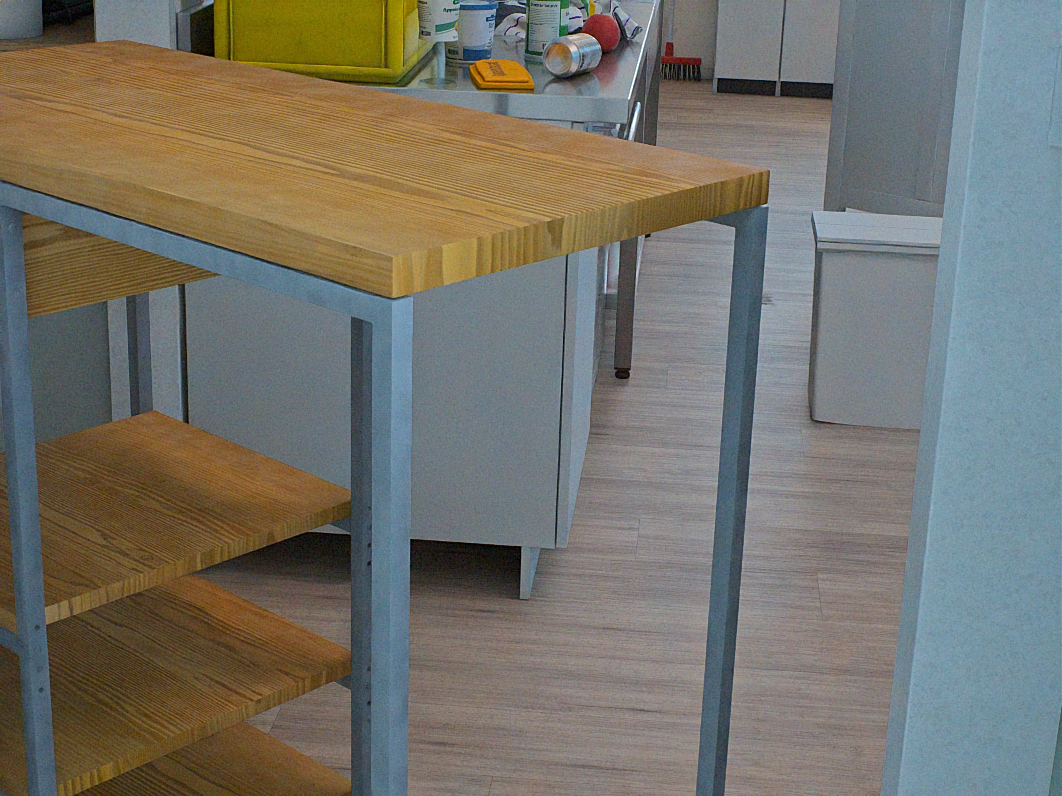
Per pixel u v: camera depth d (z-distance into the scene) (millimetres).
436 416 3033
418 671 2873
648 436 3904
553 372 2989
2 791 2069
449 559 3277
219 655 2352
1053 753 1719
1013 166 1547
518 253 1526
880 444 3903
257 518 2218
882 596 3187
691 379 4273
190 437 2470
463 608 3091
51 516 2203
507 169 1729
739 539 1888
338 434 3061
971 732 1720
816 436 3937
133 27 2873
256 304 3002
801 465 3771
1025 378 1605
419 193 1624
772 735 2718
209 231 1569
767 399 4156
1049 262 1571
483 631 3012
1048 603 1671
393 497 1485
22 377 1853
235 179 1654
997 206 1560
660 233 5579
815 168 6555
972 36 1566
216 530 2180
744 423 1842
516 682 2850
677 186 1683
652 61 4756
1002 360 1602
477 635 2998
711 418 4024
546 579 3210
